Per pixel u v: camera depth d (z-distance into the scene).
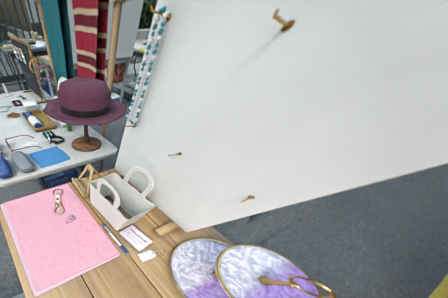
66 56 0.800
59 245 0.437
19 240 0.447
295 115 0.167
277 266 0.295
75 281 0.384
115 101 0.594
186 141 0.290
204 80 0.217
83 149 0.700
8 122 0.883
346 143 0.150
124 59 1.780
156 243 0.442
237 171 0.244
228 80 0.196
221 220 0.320
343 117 0.144
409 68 0.112
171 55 0.235
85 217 0.493
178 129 0.291
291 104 0.165
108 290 0.372
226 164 0.253
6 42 2.157
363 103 0.132
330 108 0.147
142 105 0.332
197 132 0.264
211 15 0.179
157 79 0.273
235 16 0.165
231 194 0.272
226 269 0.292
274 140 0.190
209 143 0.257
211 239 0.437
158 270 0.398
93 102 0.469
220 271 0.290
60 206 0.511
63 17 0.666
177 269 0.395
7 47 2.043
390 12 0.108
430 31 0.101
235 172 0.248
